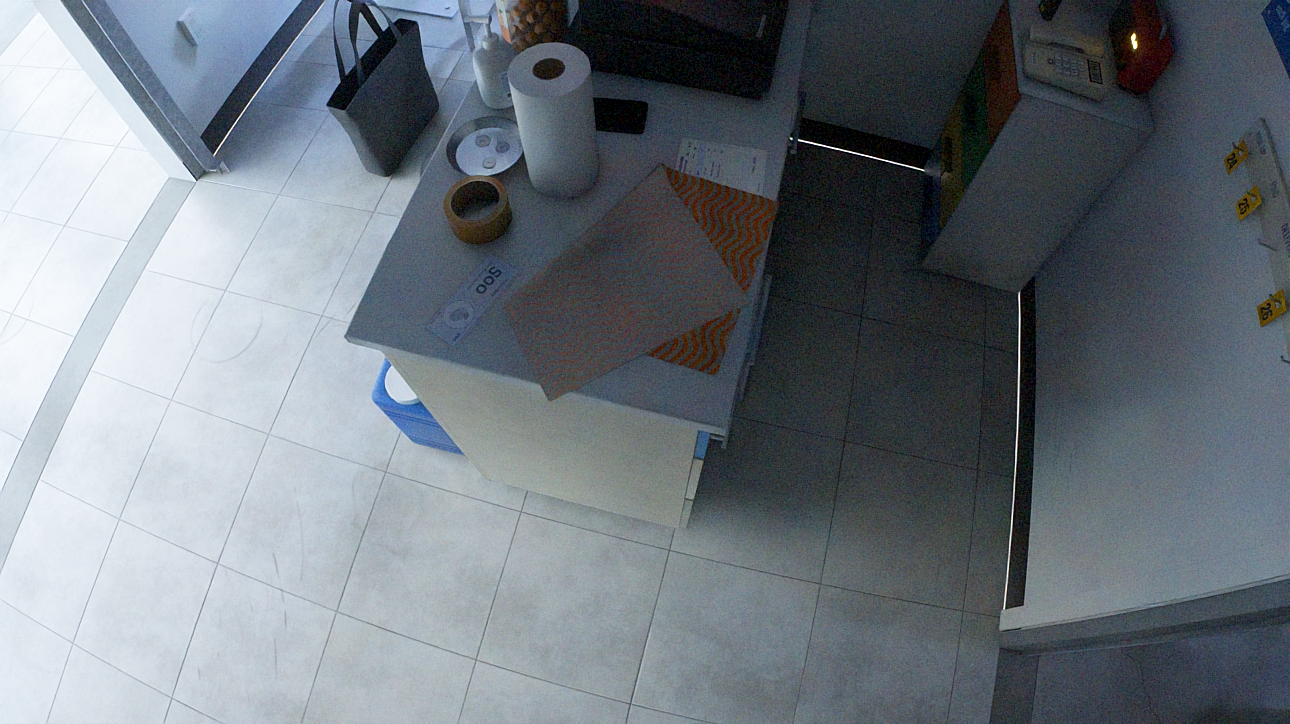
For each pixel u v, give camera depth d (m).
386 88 2.042
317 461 1.835
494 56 1.085
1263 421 0.917
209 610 1.638
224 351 1.971
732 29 1.086
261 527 1.747
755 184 1.116
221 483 1.793
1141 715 1.558
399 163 2.276
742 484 1.841
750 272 1.044
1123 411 1.368
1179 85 1.311
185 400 1.897
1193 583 0.984
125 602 1.627
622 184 1.111
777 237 2.178
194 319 2.016
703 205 1.090
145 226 2.174
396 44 2.022
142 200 2.226
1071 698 1.588
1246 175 1.050
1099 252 1.615
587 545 1.764
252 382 1.930
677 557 1.756
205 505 1.763
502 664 1.627
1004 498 1.829
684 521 1.624
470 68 2.488
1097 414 1.479
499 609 1.686
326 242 2.145
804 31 1.288
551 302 1.013
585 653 1.646
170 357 1.957
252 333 2.000
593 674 1.625
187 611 1.632
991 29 1.707
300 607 1.660
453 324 0.997
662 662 1.641
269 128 2.366
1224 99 1.135
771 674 1.631
